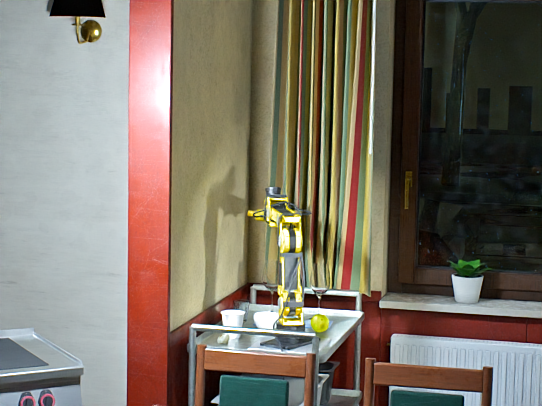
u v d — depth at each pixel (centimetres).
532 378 521.6
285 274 470.3
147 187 446.6
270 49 545.4
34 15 569.3
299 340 468.9
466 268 533.8
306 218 531.6
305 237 533.5
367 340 548.3
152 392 454.0
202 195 488.1
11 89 575.6
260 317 493.7
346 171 523.5
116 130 565.7
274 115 528.6
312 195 530.4
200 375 441.2
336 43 519.1
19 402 477.8
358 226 525.8
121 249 570.8
